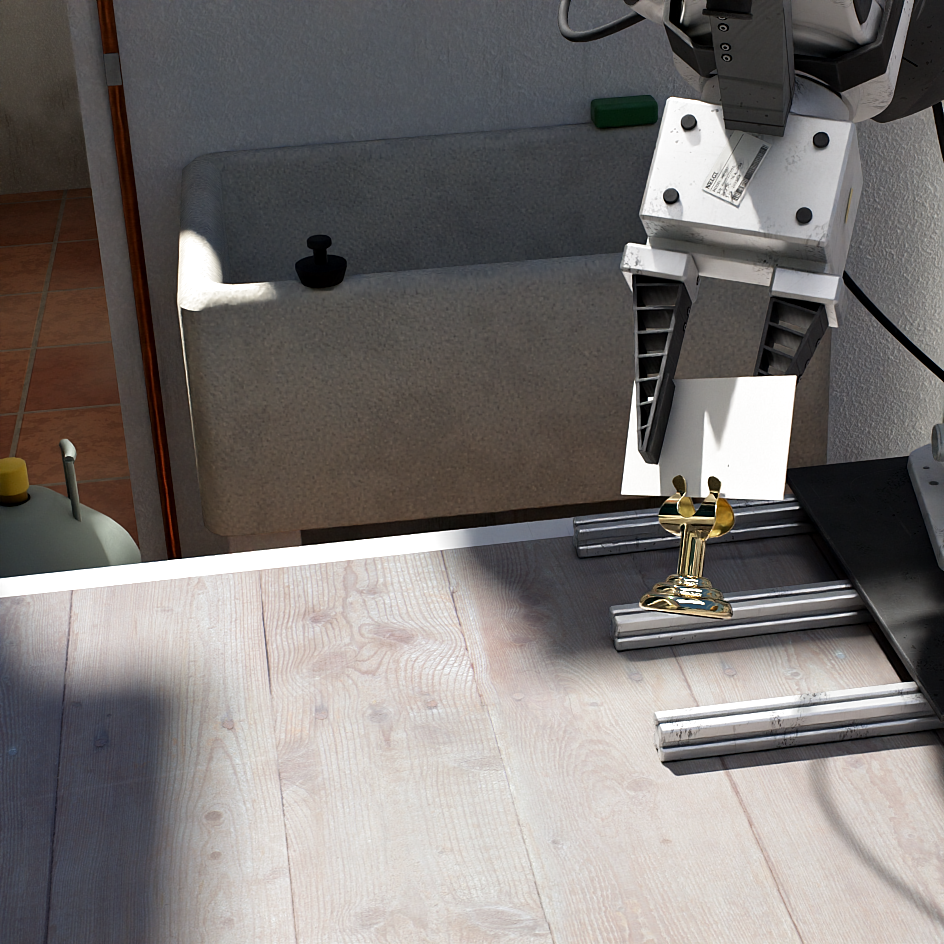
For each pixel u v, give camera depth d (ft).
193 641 3.884
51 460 10.966
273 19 6.918
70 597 4.062
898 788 3.353
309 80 7.025
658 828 3.283
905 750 3.451
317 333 5.858
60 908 3.165
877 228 7.529
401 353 5.917
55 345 12.460
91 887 3.209
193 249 6.150
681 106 2.516
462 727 3.575
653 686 3.668
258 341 5.846
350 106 7.083
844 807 3.312
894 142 7.388
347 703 3.662
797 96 2.493
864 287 7.629
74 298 13.180
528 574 4.064
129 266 7.242
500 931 3.068
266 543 6.285
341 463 6.050
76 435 11.245
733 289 5.956
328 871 3.219
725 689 3.648
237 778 3.464
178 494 7.661
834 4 2.365
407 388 5.968
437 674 3.738
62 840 3.326
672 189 2.485
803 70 2.488
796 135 2.470
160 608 4.005
